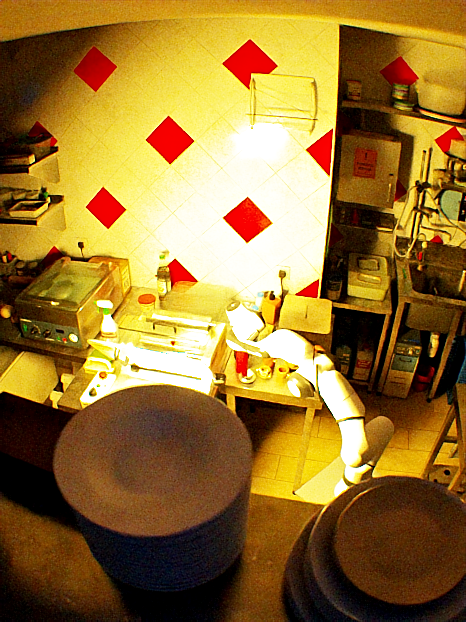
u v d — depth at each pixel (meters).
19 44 2.228
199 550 0.541
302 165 2.325
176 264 2.851
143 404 0.663
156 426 0.651
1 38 1.599
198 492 0.549
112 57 2.198
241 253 2.702
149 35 2.090
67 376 2.991
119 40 2.133
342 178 2.984
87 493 0.532
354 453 1.569
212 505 0.522
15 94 2.426
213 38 2.040
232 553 0.613
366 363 3.269
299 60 2.014
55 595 0.594
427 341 3.700
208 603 0.605
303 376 1.715
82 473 0.559
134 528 0.490
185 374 2.151
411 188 2.982
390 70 2.691
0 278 3.087
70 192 2.741
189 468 0.603
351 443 1.594
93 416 0.635
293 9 1.031
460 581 0.489
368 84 2.795
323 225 2.482
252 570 0.655
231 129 2.306
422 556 0.534
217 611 0.593
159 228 2.739
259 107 2.204
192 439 0.633
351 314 3.602
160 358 1.926
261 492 2.714
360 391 3.422
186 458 0.616
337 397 1.635
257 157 2.360
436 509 0.593
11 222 2.575
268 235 2.598
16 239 3.049
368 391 3.397
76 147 2.557
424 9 0.564
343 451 1.608
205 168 2.463
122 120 2.405
